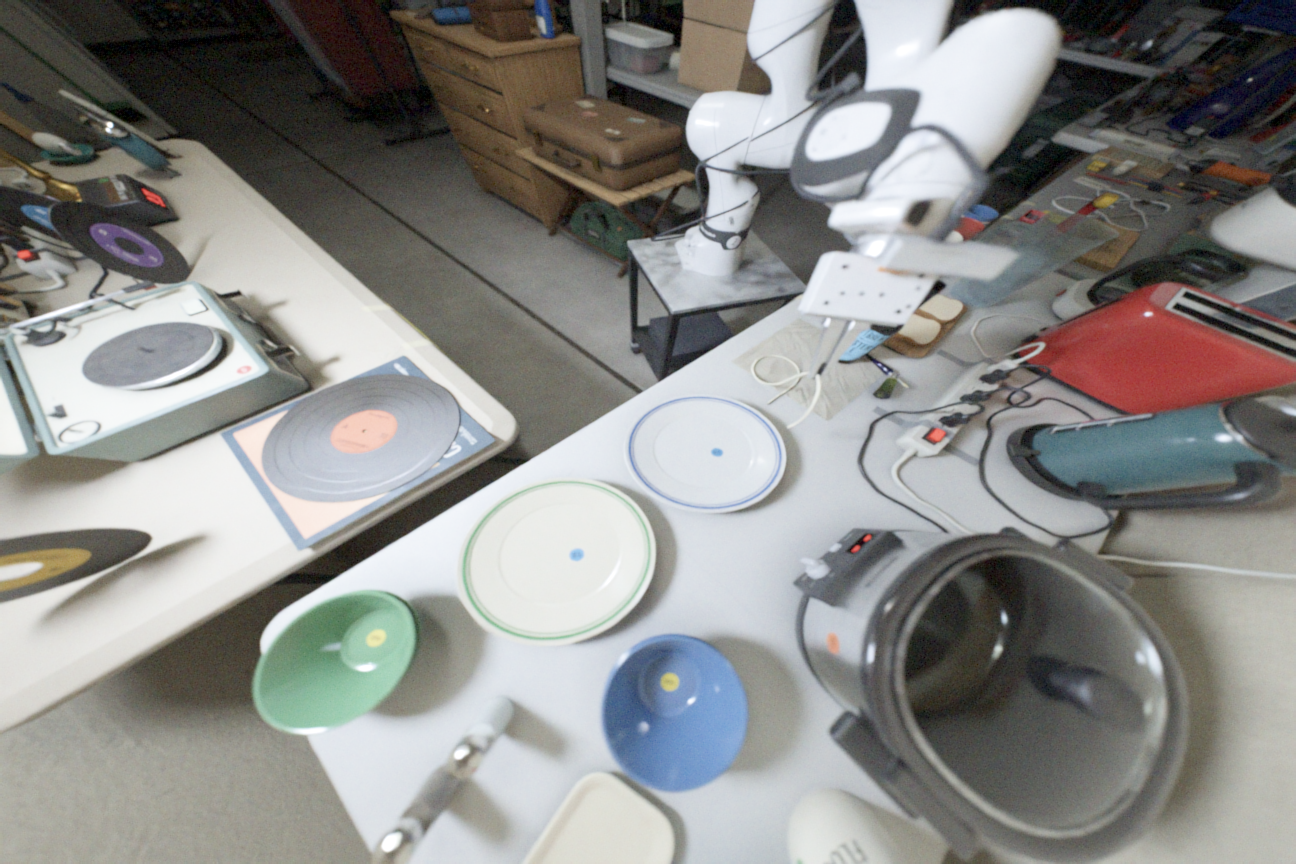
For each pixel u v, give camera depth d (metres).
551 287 1.746
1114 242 0.890
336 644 0.373
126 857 0.393
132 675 0.517
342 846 0.525
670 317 0.832
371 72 2.166
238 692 0.590
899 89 0.267
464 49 1.307
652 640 0.351
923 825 0.338
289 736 0.590
